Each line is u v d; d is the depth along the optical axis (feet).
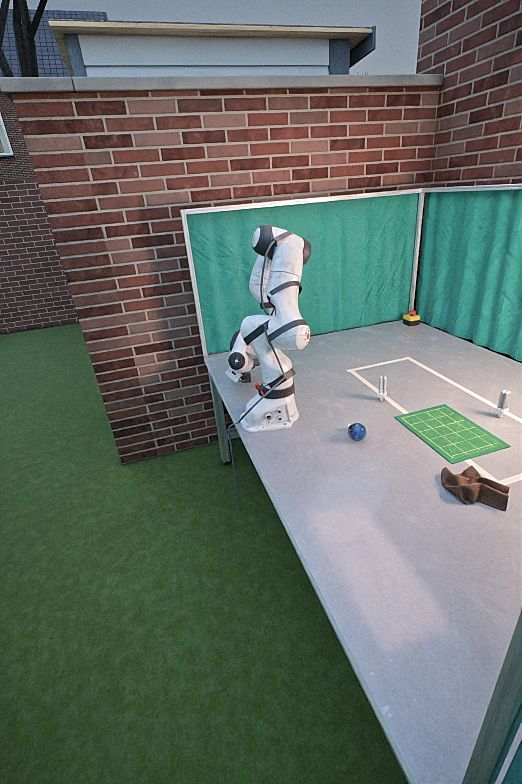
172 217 6.570
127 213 6.346
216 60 8.209
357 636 2.470
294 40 8.482
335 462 4.034
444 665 2.288
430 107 7.124
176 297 7.126
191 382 7.900
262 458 4.185
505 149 6.078
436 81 6.878
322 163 6.949
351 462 4.015
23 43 23.674
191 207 6.596
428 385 5.377
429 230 7.085
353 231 6.950
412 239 7.352
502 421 4.473
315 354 6.666
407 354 6.378
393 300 7.785
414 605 2.623
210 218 6.149
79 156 5.853
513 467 3.768
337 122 6.750
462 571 2.821
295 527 3.301
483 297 6.205
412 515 3.324
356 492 3.621
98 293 6.700
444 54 6.786
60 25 7.043
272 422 4.713
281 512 3.475
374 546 3.070
